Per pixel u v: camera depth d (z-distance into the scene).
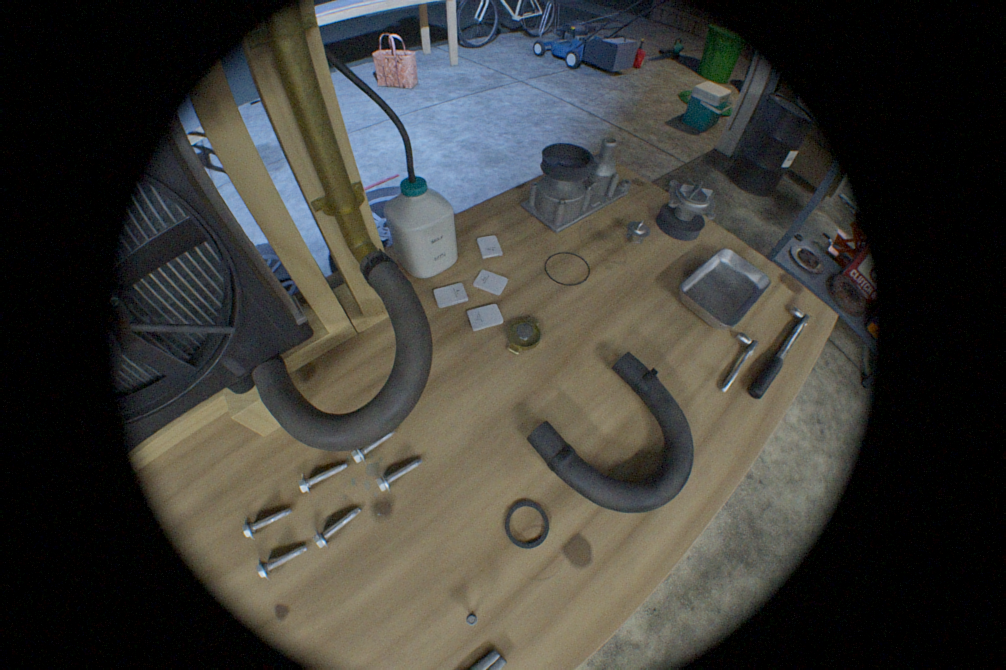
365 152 2.419
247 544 0.399
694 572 1.019
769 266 0.704
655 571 0.395
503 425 0.502
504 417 0.509
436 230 0.579
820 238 2.018
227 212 0.280
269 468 0.457
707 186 2.265
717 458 0.475
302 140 0.324
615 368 0.530
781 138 1.871
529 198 0.765
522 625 0.364
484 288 0.641
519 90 3.106
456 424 0.502
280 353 0.427
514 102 2.936
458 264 0.684
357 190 0.399
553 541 0.417
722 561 1.032
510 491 0.452
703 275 0.664
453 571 0.397
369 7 2.565
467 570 0.398
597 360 0.566
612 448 0.485
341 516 0.428
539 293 0.645
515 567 0.400
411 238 0.568
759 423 0.504
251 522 0.408
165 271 0.278
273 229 0.368
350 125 2.681
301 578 0.382
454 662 0.339
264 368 0.378
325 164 0.327
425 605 0.374
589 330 0.599
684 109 3.038
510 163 2.335
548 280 0.664
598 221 0.767
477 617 0.349
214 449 0.467
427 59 3.662
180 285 0.299
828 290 1.473
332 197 0.361
